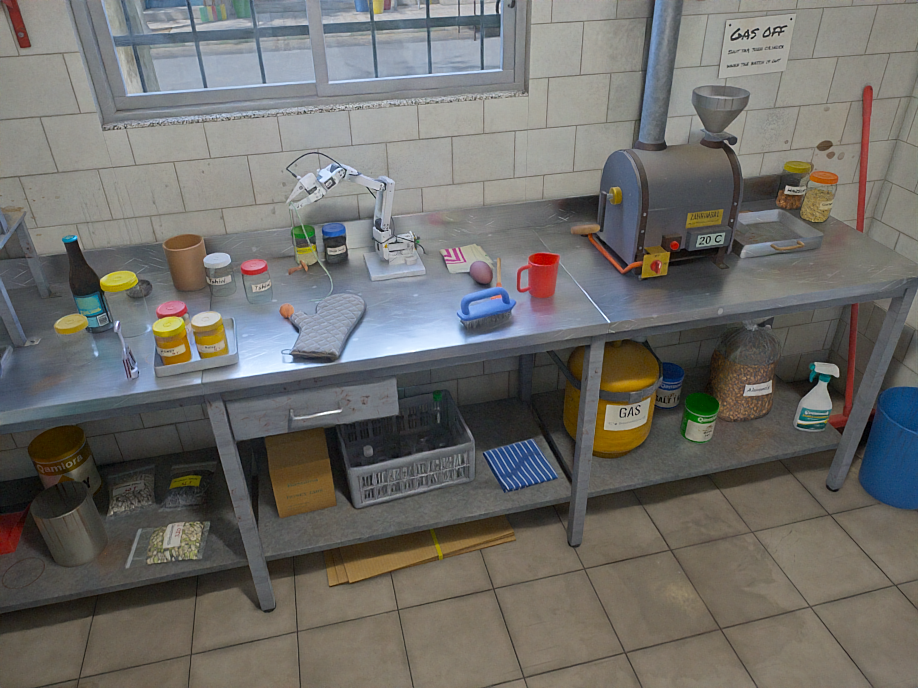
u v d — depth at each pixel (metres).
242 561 2.008
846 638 1.976
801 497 2.441
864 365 2.783
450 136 2.086
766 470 2.558
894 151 2.495
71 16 1.719
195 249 1.912
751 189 2.423
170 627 2.050
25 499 2.227
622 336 1.859
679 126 2.246
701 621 2.033
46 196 1.903
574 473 2.125
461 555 2.256
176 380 1.598
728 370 2.391
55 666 1.949
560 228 2.283
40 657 1.974
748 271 2.001
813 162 2.443
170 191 1.974
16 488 2.270
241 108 1.948
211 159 1.956
